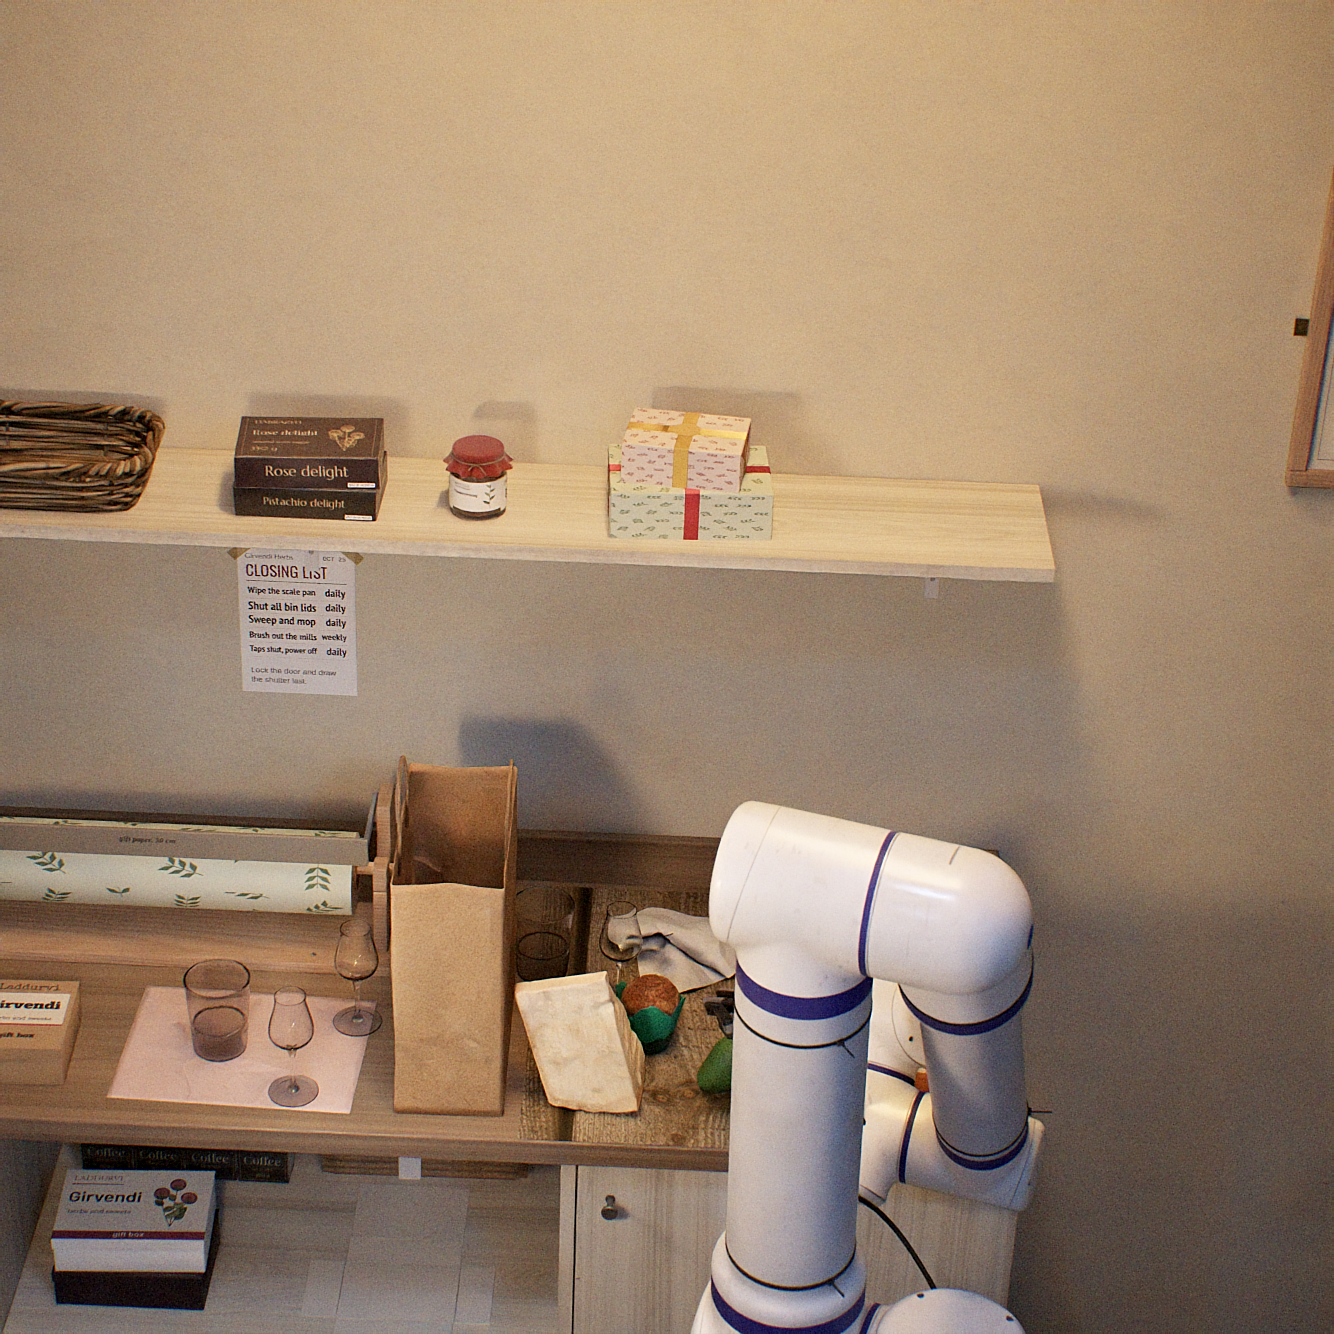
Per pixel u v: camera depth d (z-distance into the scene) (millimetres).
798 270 3403
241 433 3396
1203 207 3350
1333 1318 4174
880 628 3637
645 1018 3457
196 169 3364
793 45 3270
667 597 3624
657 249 3396
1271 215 3352
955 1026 2661
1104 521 3554
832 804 3768
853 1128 2768
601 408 3499
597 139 3331
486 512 3389
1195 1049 3945
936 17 3249
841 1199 2806
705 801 3772
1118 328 3427
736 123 3317
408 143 3341
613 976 3637
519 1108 3408
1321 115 3291
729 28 3262
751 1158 2778
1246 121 3298
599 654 3668
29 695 3723
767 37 3266
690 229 3382
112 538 3357
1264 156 3317
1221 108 3291
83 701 3725
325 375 3488
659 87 3299
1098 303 3412
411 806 3486
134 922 3681
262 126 3336
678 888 3813
